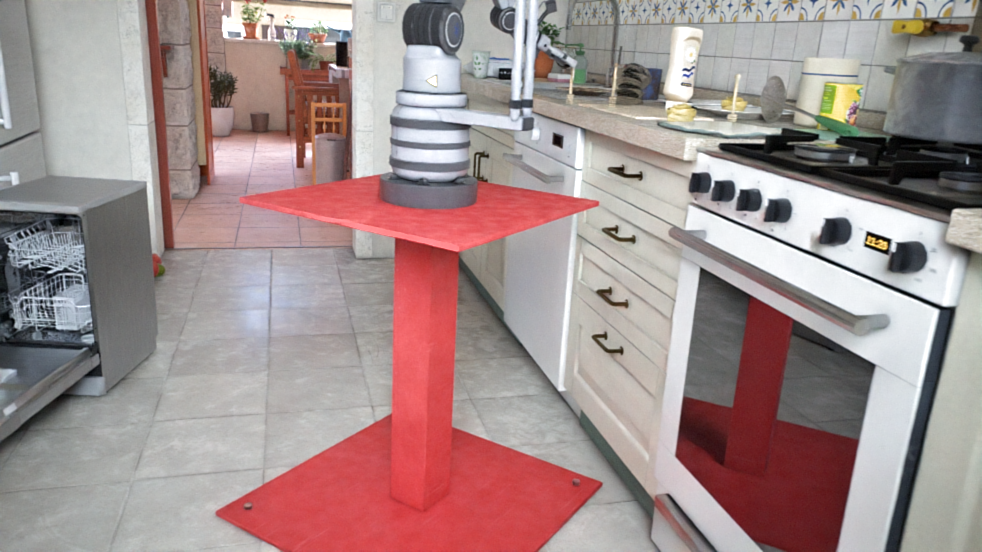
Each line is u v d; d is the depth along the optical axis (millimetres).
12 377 2014
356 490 1849
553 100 2209
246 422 2167
